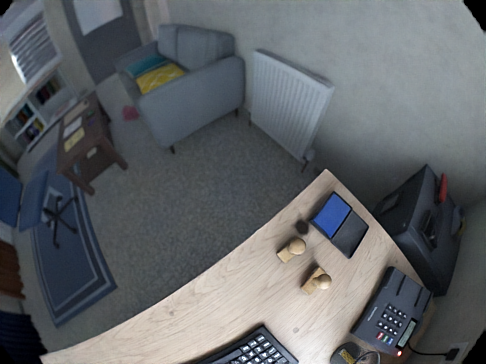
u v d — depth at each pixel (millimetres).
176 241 1099
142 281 959
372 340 215
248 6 761
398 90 482
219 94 1215
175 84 952
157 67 1416
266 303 322
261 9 723
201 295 332
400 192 578
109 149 1124
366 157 840
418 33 236
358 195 1038
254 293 334
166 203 1226
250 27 888
